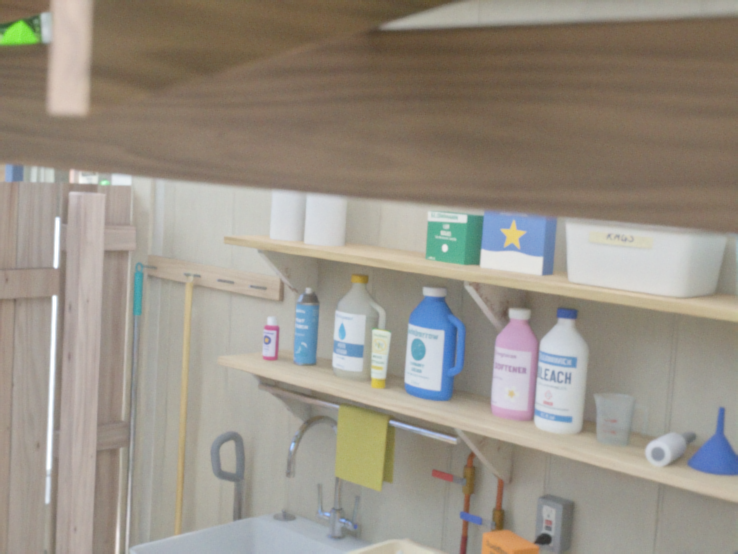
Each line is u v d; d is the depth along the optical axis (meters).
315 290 3.338
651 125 0.766
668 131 0.757
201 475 3.741
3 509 3.705
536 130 0.829
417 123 0.907
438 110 0.892
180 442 3.697
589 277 2.447
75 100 0.730
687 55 0.746
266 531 3.341
